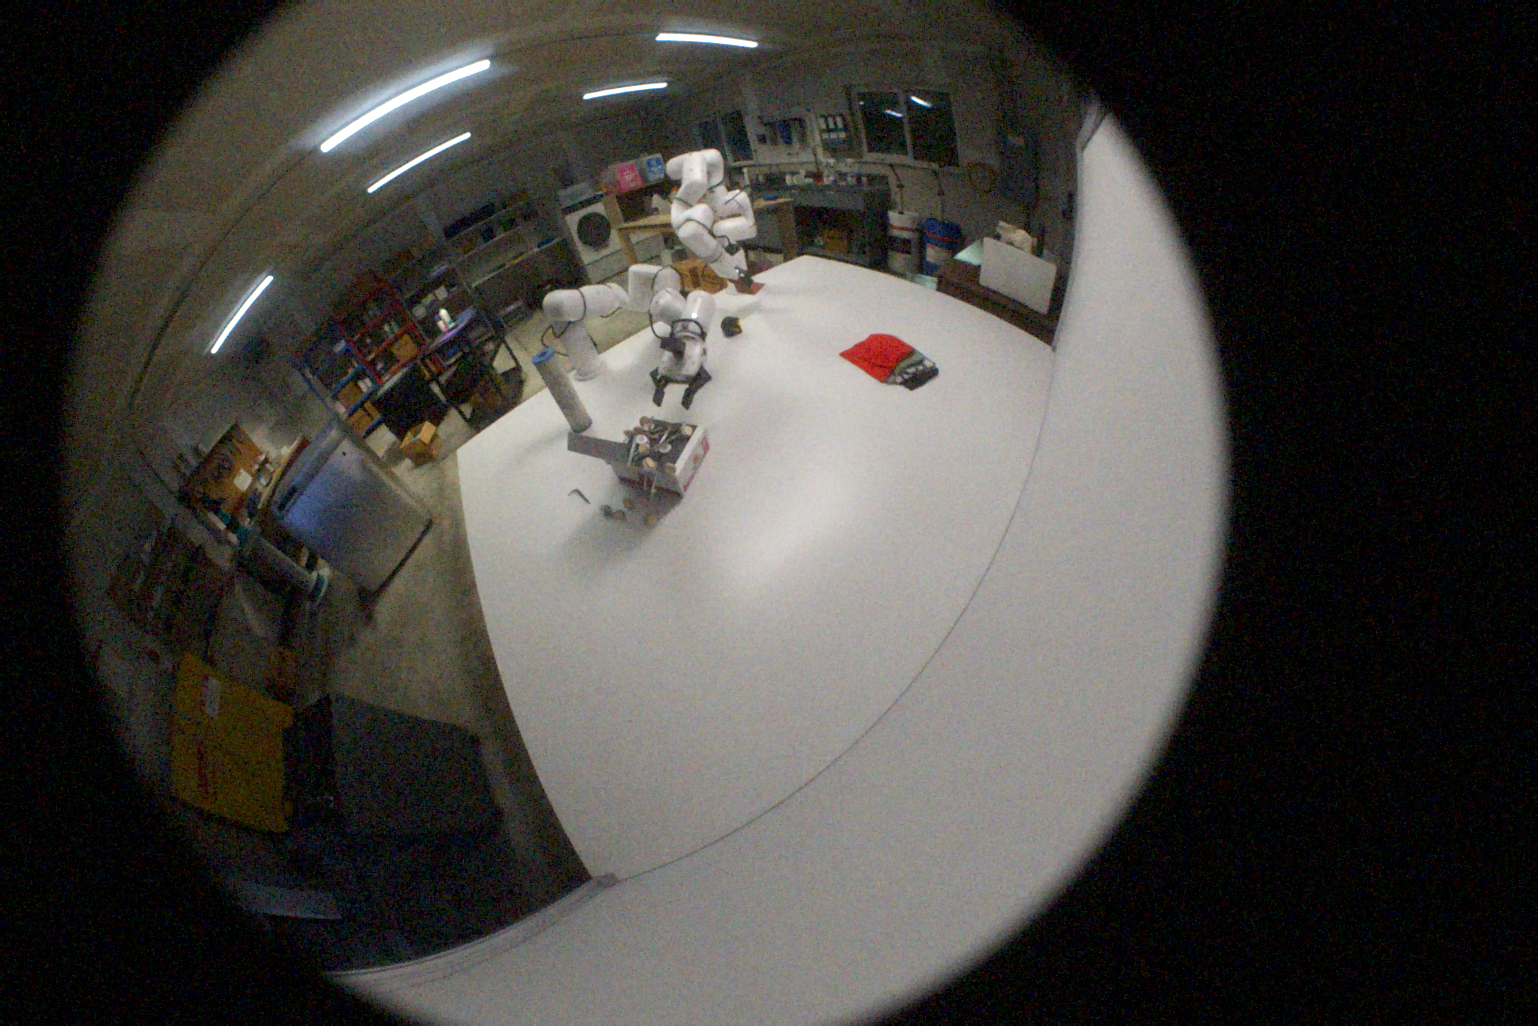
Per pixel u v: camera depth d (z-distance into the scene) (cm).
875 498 53.5
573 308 90.5
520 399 282.1
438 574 177.1
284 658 153.1
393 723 72.5
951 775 8.8
